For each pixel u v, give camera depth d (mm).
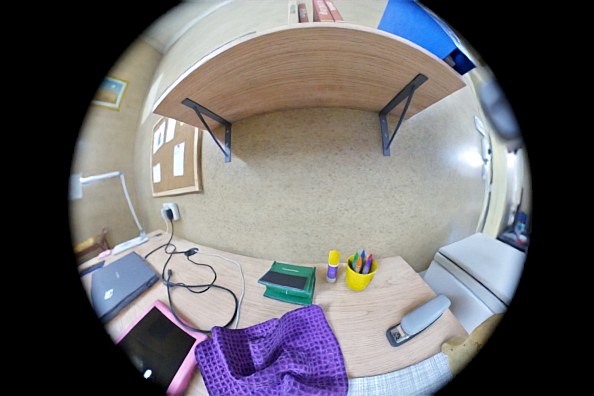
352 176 270
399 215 272
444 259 151
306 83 152
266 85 150
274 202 308
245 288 211
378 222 285
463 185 197
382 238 293
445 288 114
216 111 192
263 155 284
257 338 85
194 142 280
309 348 91
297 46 71
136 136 357
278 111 252
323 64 104
